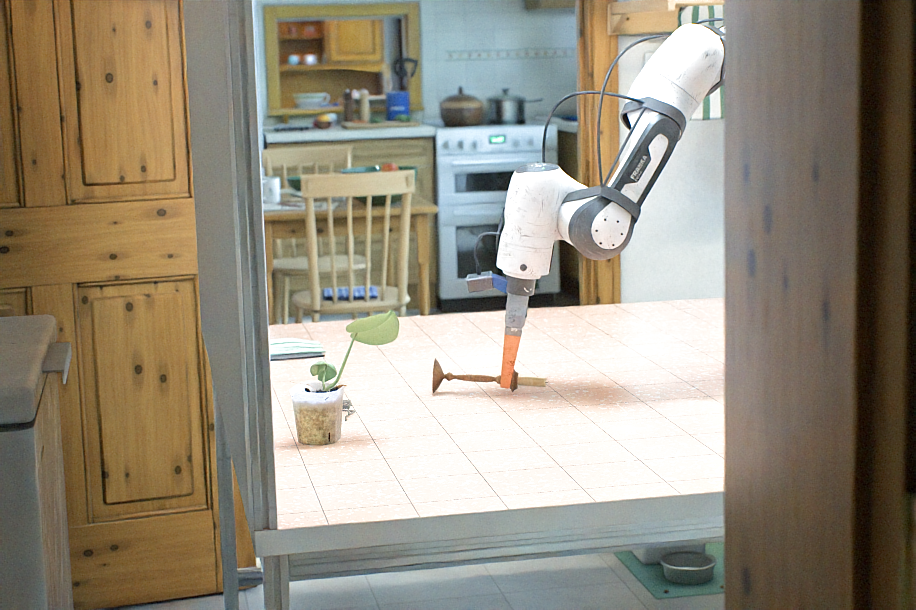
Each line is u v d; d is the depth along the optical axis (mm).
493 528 2022
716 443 2314
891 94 934
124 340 3736
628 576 3957
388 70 7967
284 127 7697
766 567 1173
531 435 2390
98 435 3757
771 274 1131
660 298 4078
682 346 3031
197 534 3858
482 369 2873
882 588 984
